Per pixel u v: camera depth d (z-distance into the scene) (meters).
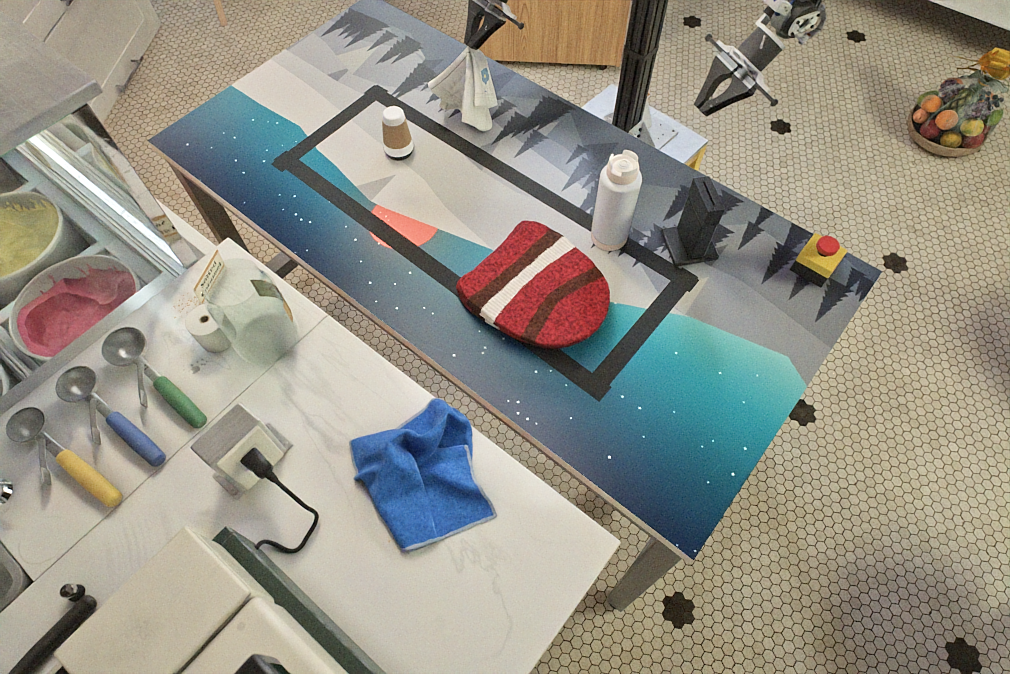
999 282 2.232
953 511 1.844
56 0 2.362
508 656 0.848
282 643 0.682
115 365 1.035
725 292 1.272
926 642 1.677
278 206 1.392
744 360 1.197
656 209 1.379
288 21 2.981
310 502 0.951
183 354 1.076
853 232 2.345
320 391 1.040
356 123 1.516
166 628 0.683
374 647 0.855
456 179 1.426
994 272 2.253
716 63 1.110
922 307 2.184
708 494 1.074
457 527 0.929
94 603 0.873
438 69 1.608
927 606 1.720
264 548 0.919
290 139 1.491
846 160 2.521
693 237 1.254
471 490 0.938
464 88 1.437
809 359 1.197
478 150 1.469
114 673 0.662
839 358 2.091
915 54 2.830
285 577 0.854
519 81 1.583
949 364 2.076
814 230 2.351
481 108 1.442
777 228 1.350
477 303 1.209
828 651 1.668
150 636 0.679
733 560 1.782
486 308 1.203
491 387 1.174
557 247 1.273
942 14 2.967
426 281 1.291
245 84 1.586
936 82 2.739
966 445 1.941
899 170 2.493
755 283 1.282
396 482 0.937
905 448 1.938
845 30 2.915
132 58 2.797
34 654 0.835
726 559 1.784
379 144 1.481
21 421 1.003
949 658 1.658
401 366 2.090
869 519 1.835
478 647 0.853
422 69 1.608
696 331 1.229
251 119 1.525
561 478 1.902
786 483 1.888
